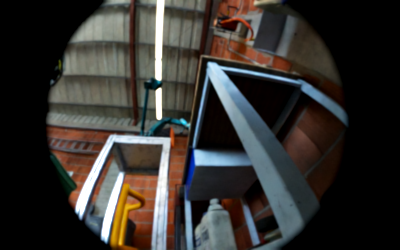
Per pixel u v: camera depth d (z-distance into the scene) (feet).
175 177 11.059
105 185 9.331
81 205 1.507
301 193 0.430
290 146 2.562
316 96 1.829
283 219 0.425
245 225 3.816
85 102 15.058
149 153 2.981
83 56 12.440
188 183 3.271
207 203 3.940
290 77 2.173
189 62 14.357
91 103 15.138
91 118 15.550
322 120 1.923
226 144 3.068
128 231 6.019
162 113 16.939
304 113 2.287
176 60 14.017
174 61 14.045
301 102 2.363
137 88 15.104
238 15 5.271
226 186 3.182
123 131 13.892
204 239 2.013
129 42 11.969
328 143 1.787
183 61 14.148
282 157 0.569
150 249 6.786
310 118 2.156
